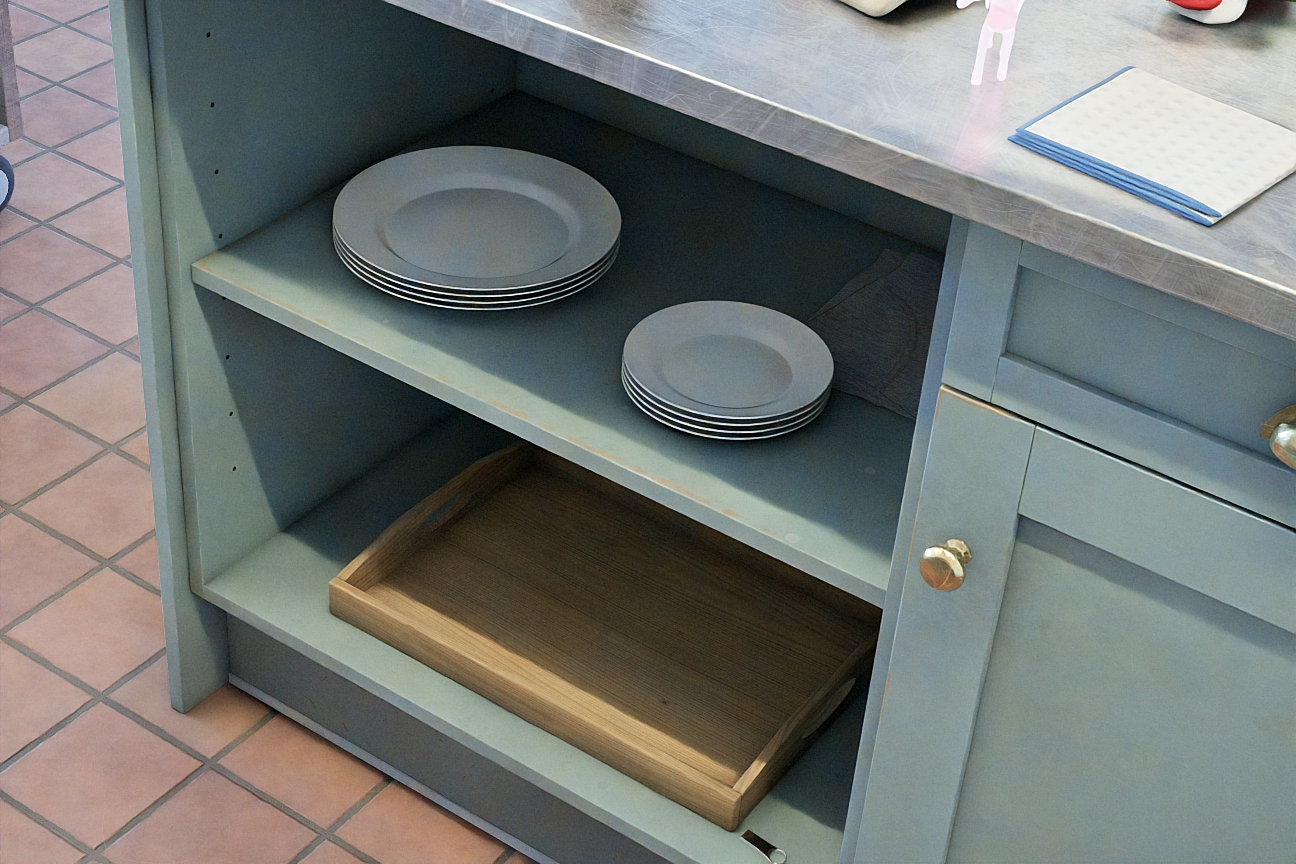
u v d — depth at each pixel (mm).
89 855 1932
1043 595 1389
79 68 3244
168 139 1723
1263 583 1274
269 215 1869
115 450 2444
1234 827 1385
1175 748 1383
